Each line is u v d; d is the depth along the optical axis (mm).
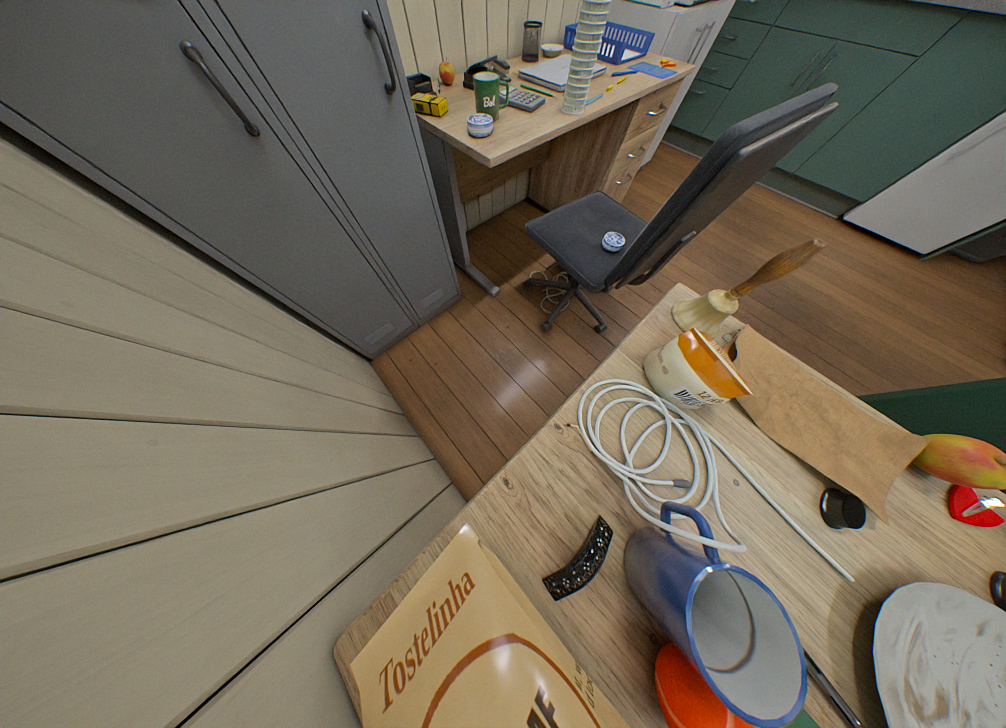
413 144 584
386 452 587
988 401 547
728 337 346
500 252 1441
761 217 1638
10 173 251
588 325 1210
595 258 796
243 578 188
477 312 1239
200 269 442
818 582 224
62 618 116
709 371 255
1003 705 185
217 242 459
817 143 1485
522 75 843
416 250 827
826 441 280
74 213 287
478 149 613
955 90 1102
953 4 990
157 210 382
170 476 194
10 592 110
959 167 1194
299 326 673
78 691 108
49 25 246
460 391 1047
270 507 248
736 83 1577
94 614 124
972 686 190
